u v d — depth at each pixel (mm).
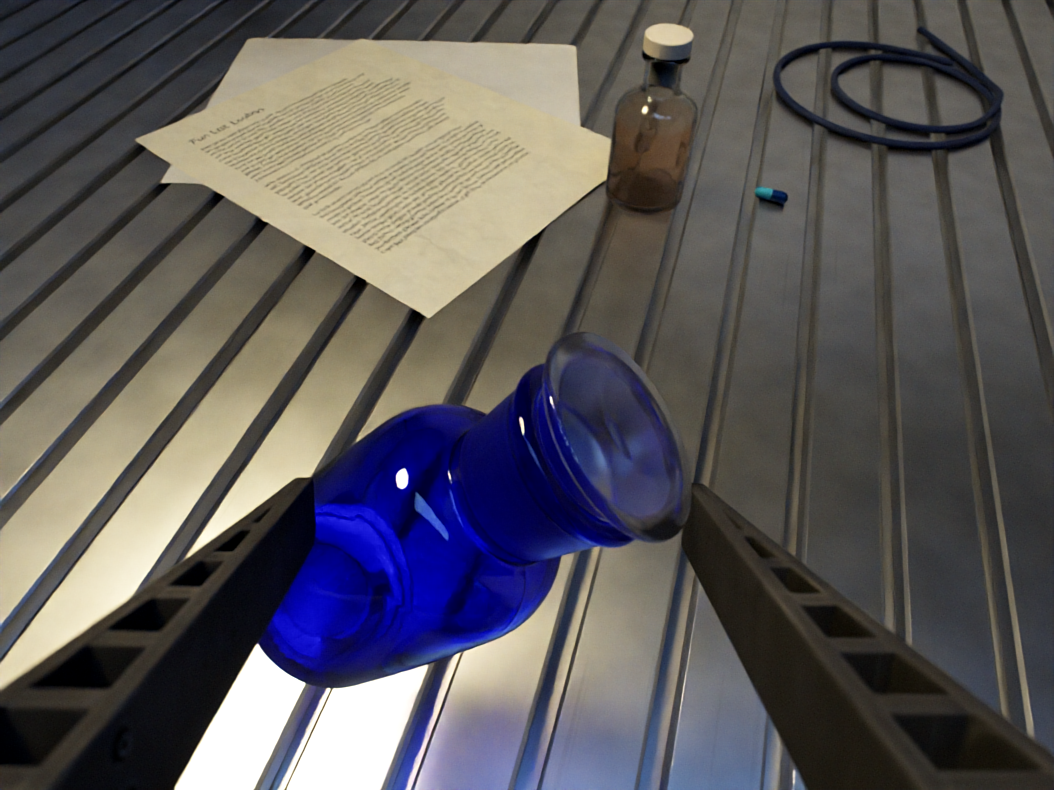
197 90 552
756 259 429
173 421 350
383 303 400
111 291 403
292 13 645
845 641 96
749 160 500
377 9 652
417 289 407
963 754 82
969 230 450
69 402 351
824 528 311
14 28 619
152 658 87
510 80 567
